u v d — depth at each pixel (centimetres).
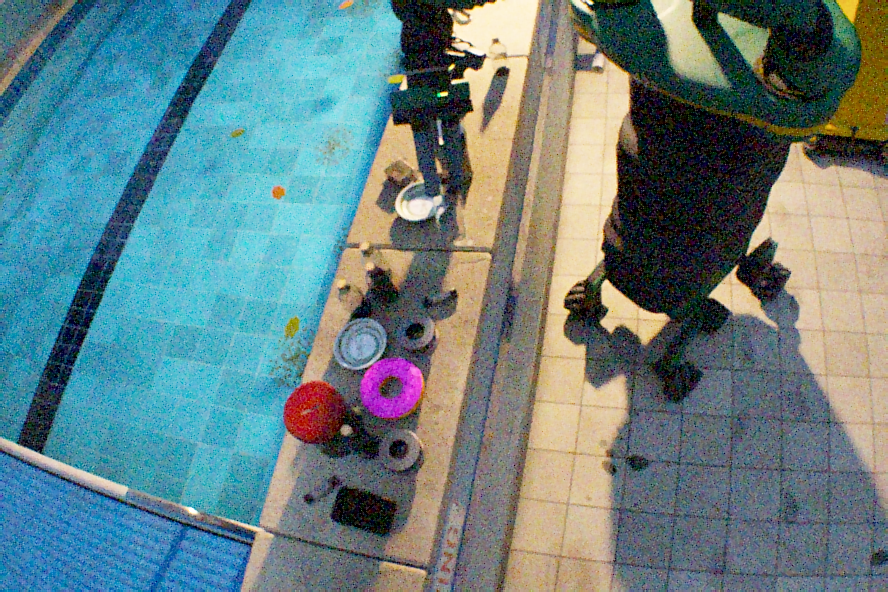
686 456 159.4
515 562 157.0
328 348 105.6
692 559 144.8
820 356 161.8
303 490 93.1
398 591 81.4
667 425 165.3
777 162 121.9
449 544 100.8
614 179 213.7
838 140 187.2
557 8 193.0
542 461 169.8
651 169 118.3
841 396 154.0
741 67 87.6
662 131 116.4
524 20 139.8
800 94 81.0
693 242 125.3
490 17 143.7
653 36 95.8
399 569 83.1
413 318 100.5
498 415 133.7
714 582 140.0
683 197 115.1
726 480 152.8
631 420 168.9
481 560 128.0
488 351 120.6
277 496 93.6
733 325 174.7
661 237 131.4
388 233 115.3
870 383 152.8
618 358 179.6
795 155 199.1
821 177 191.7
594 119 231.1
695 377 159.1
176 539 103.9
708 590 139.4
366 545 86.1
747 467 152.8
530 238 159.2
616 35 98.4
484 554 130.4
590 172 218.1
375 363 101.6
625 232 136.6
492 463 131.2
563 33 210.9
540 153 168.7
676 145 115.3
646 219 131.3
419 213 114.7
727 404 163.3
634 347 180.0
